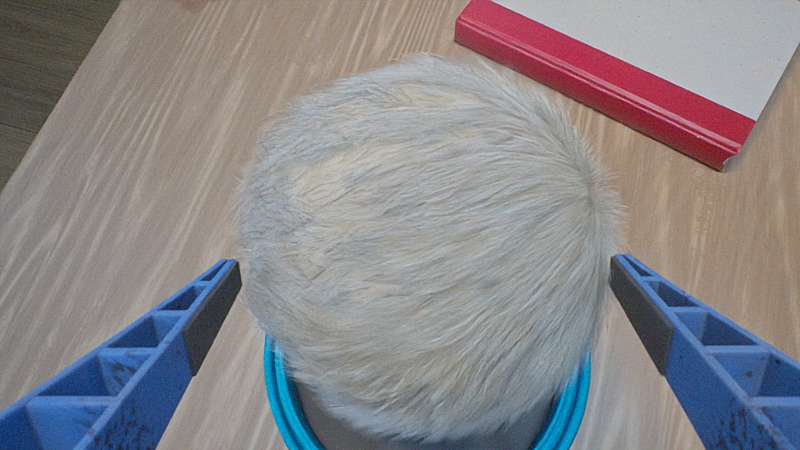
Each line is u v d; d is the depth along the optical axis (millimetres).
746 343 106
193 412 351
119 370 109
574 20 411
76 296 389
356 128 147
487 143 141
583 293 146
